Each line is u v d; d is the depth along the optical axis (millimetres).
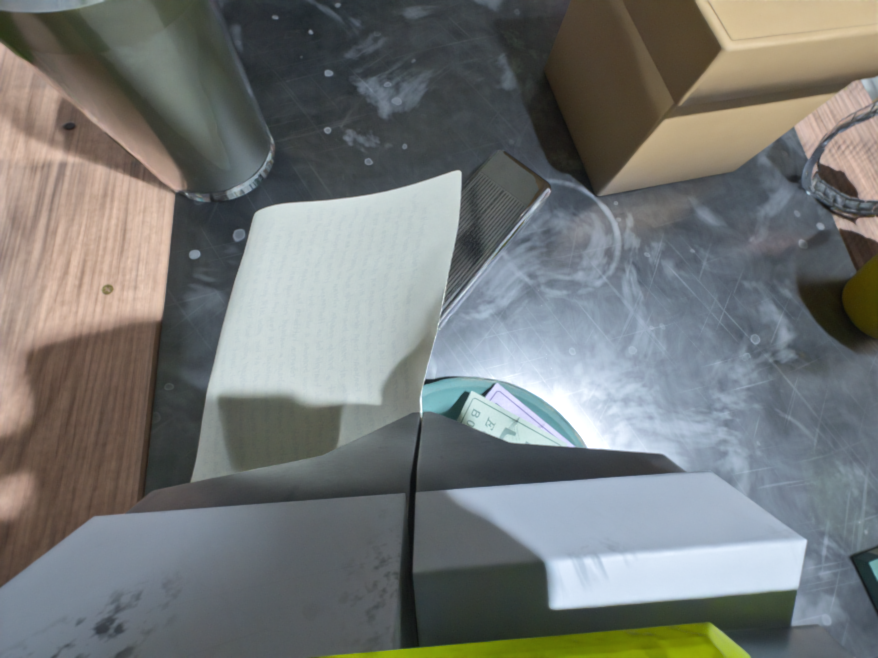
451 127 268
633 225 260
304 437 145
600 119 240
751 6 160
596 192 261
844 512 219
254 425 155
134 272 217
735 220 270
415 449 65
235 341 173
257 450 152
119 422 194
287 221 201
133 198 229
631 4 192
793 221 275
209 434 164
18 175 226
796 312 254
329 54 275
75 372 199
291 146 250
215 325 213
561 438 194
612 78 222
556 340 231
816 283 262
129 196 229
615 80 220
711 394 231
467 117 272
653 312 243
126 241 221
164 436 195
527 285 239
